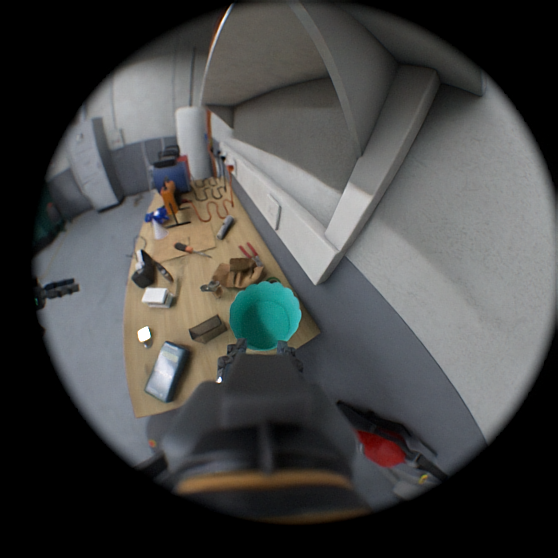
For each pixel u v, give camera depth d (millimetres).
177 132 1535
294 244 351
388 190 165
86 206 1408
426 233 140
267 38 61
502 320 71
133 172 1875
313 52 85
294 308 396
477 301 99
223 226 645
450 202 108
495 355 72
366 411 331
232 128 652
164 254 488
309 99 202
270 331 404
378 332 241
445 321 136
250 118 436
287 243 383
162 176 588
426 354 161
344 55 52
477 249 94
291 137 288
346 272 277
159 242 520
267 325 415
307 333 428
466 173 83
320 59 99
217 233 649
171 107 1491
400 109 92
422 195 131
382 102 99
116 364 570
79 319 560
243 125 515
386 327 223
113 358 585
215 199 870
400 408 212
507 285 68
